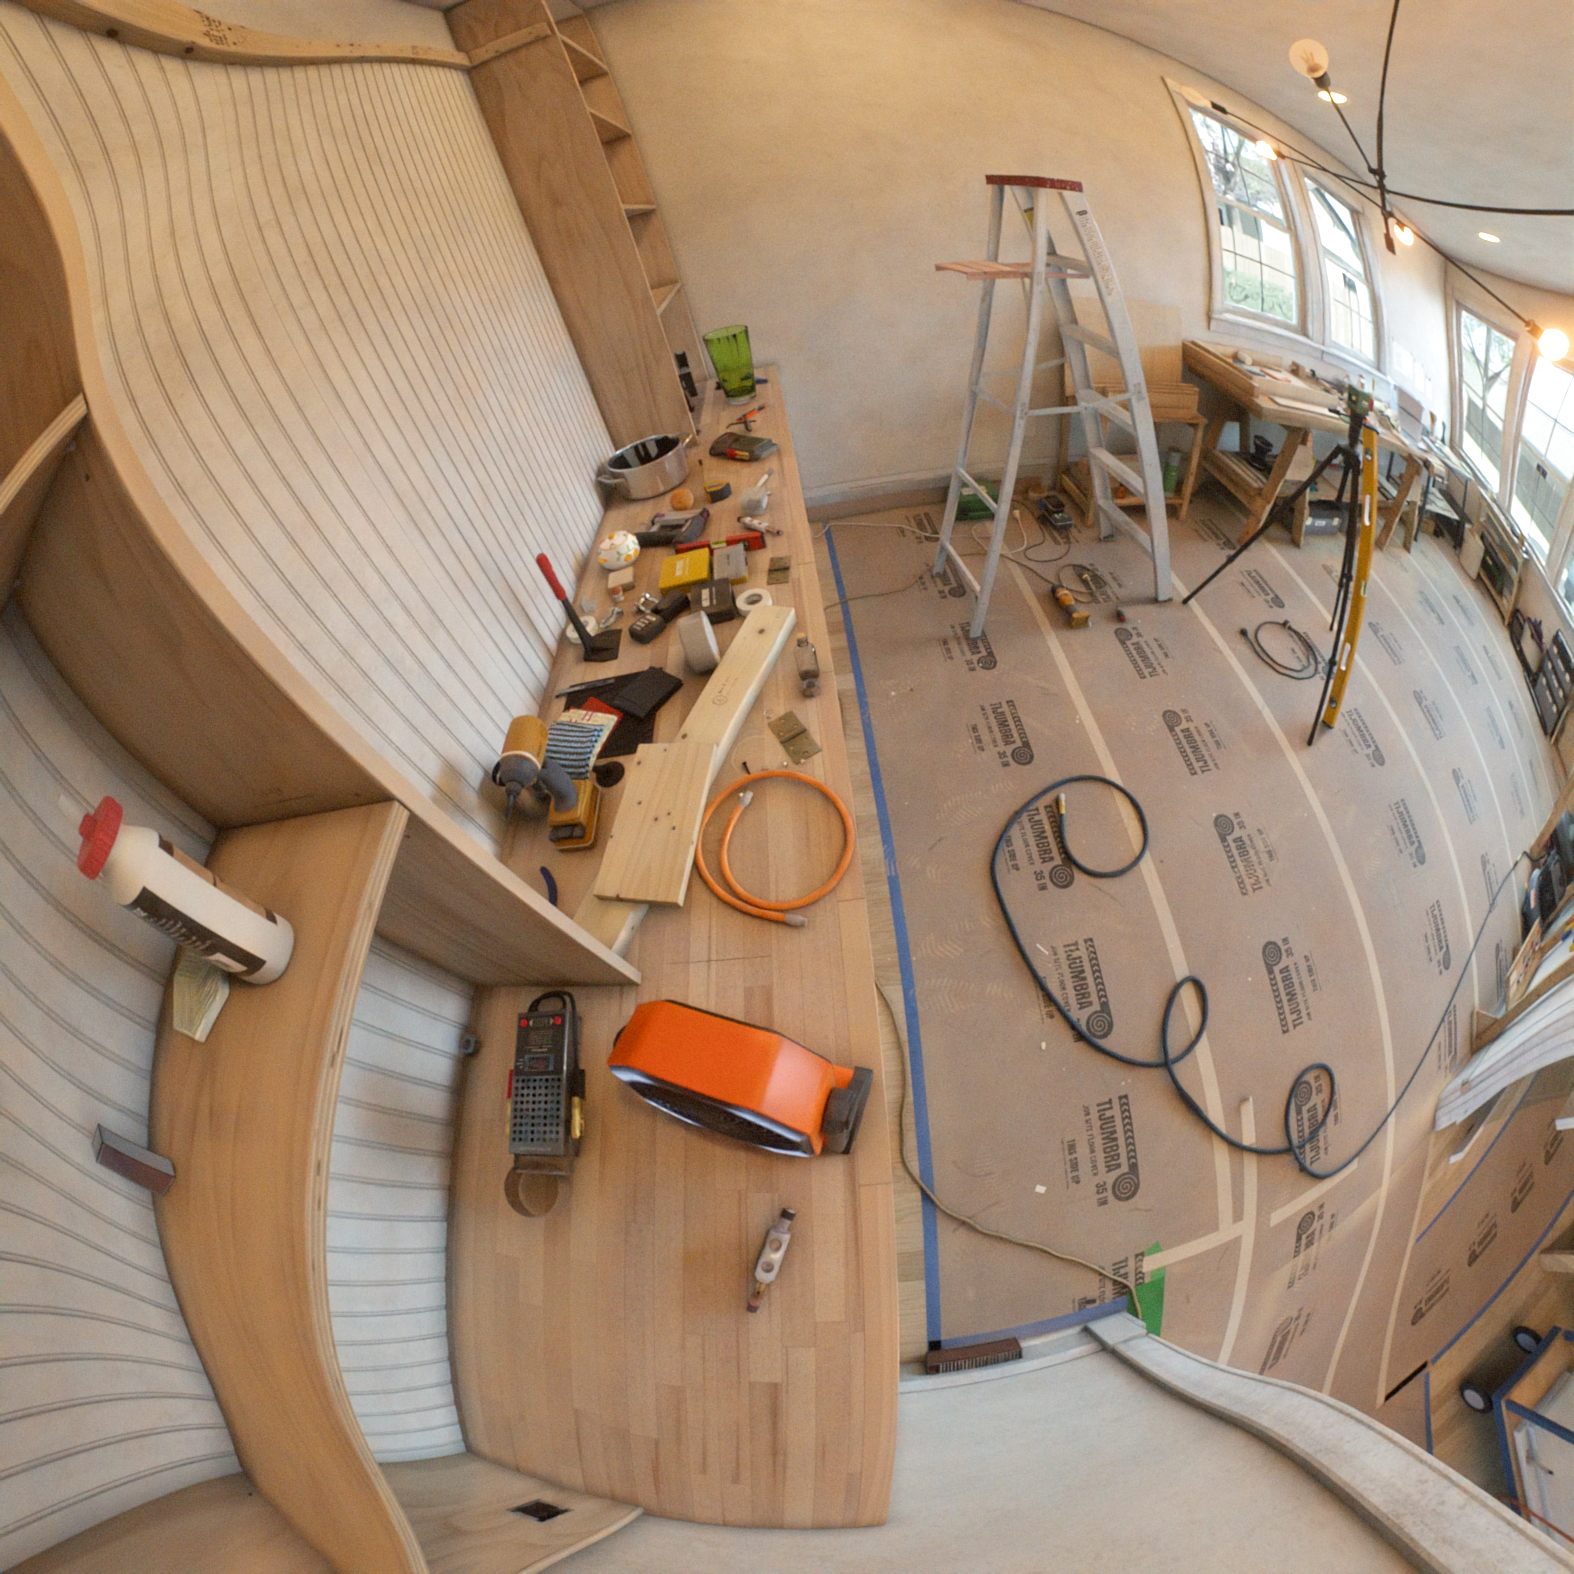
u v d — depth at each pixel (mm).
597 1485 289
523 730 811
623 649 1246
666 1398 416
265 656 280
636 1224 579
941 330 2184
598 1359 460
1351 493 1178
